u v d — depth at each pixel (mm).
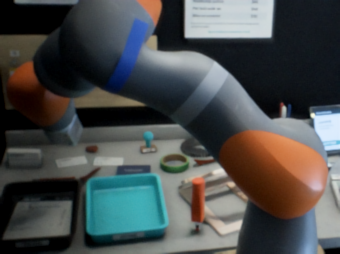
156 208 1718
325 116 2073
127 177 1791
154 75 1067
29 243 1503
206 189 1821
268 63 2098
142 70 1057
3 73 1866
